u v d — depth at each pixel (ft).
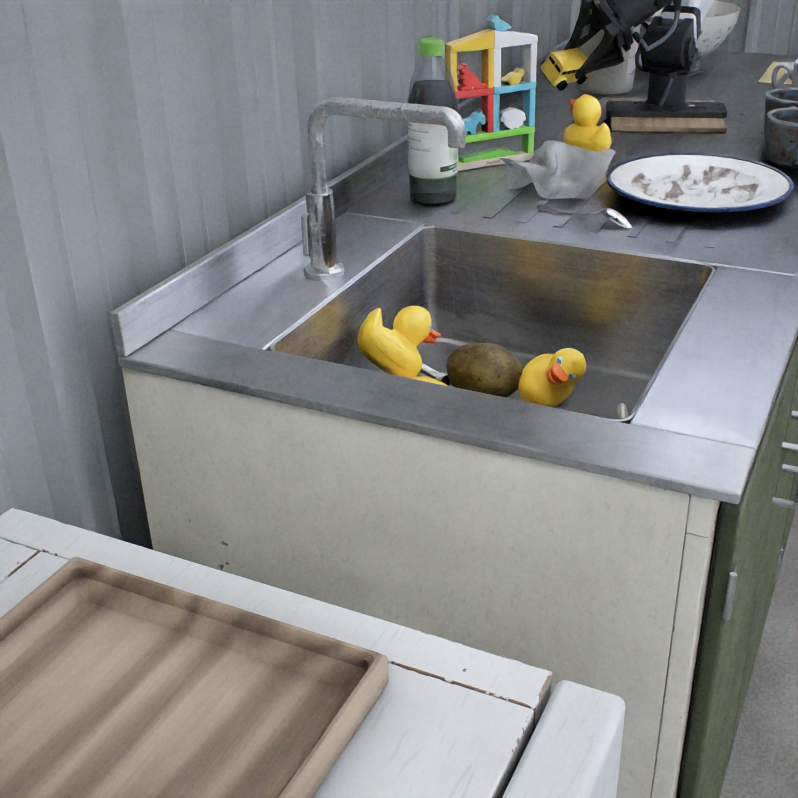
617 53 5.571
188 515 3.770
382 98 5.322
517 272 4.492
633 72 6.507
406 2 5.546
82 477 3.778
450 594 3.384
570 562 3.113
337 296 3.959
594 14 5.525
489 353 4.208
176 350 3.570
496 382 4.190
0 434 3.490
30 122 3.349
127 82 3.620
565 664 3.305
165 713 2.375
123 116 3.675
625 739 3.338
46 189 3.467
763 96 6.384
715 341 3.526
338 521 3.455
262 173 4.607
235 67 4.144
